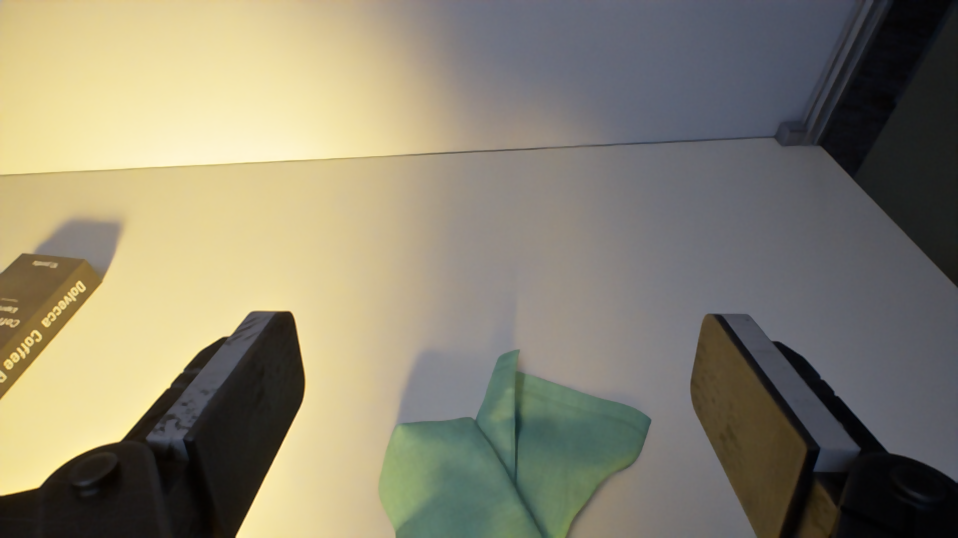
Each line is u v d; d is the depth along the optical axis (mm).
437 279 621
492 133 789
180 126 742
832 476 69
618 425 477
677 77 750
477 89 739
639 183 750
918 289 606
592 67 729
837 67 731
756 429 82
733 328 94
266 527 429
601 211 707
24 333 530
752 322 96
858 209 706
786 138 803
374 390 518
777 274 624
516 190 740
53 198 734
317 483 454
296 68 698
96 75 684
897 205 1493
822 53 742
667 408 502
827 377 525
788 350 95
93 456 65
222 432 79
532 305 593
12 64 666
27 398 514
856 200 720
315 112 743
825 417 74
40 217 705
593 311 586
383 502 435
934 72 1302
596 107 773
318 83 715
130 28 648
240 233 680
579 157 796
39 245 667
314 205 719
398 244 664
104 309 592
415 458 432
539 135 798
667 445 476
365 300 599
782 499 75
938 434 482
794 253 648
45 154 756
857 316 579
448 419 495
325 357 545
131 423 495
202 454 73
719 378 96
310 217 702
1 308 544
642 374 529
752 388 83
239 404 84
